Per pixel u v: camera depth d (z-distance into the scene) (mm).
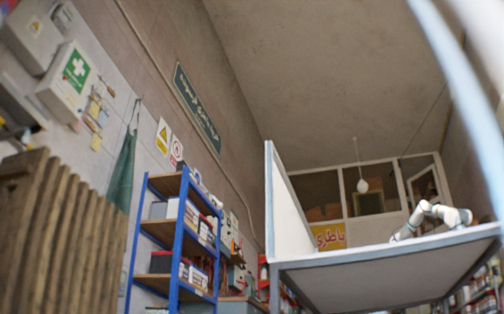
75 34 1822
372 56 4930
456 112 5349
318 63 5114
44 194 1121
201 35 4053
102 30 2102
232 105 4978
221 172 4127
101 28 2091
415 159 7155
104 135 2051
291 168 7527
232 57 5066
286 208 2444
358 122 6217
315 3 4239
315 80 5410
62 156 1660
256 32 4678
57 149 1628
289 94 5691
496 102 3695
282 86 5545
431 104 5705
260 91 5651
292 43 4821
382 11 4248
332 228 6678
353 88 5514
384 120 6139
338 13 4346
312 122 6262
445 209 2427
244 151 5273
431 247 1528
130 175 2099
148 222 2233
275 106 5940
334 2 4204
